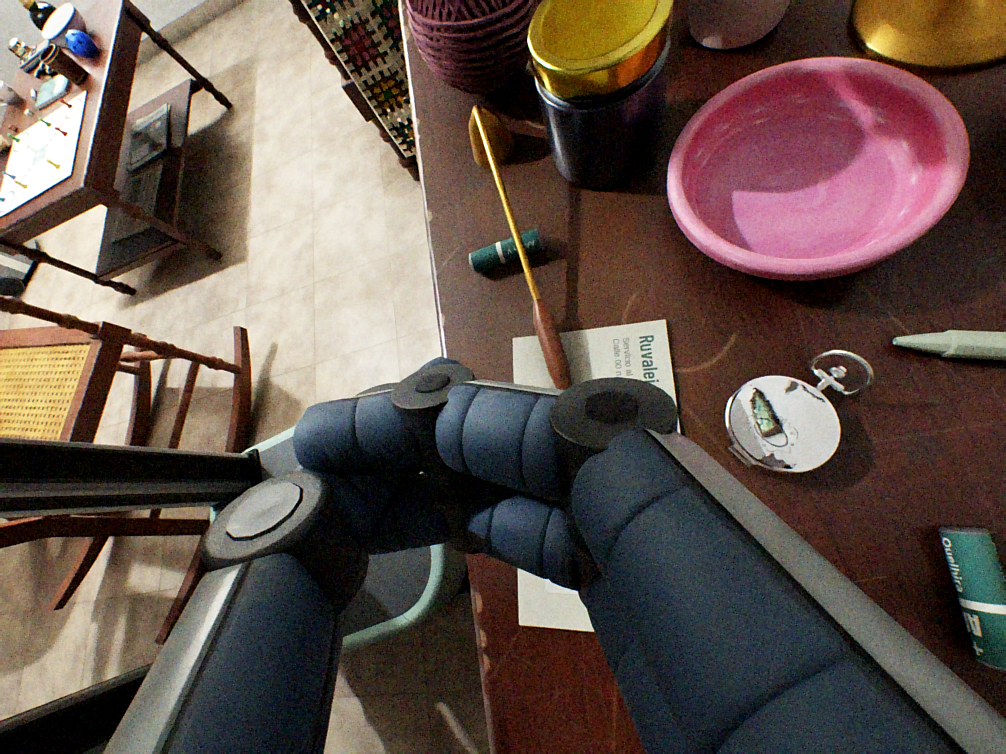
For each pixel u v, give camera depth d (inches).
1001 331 6.91
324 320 51.01
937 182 6.86
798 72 8.06
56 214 48.70
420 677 36.33
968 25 7.88
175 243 56.29
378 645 38.25
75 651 49.73
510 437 2.29
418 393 2.78
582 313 9.36
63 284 72.91
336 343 49.43
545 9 7.82
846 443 7.18
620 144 8.66
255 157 64.62
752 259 7.33
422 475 3.46
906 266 7.59
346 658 38.89
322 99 63.05
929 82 8.30
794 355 7.79
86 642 49.56
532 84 11.65
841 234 7.75
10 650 53.26
